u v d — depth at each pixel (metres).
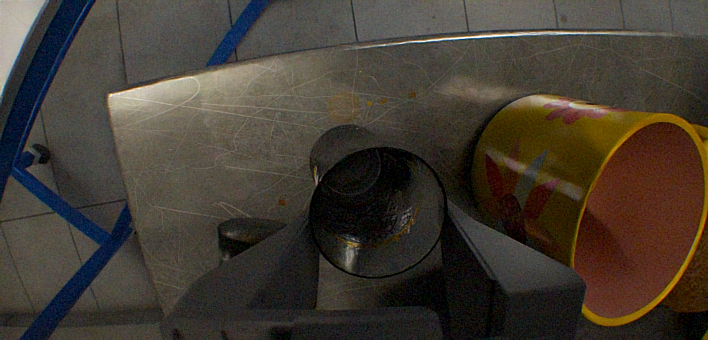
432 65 0.206
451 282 0.137
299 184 0.213
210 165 0.206
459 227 0.127
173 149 0.202
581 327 0.262
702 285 0.181
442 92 0.209
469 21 1.063
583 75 0.215
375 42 0.201
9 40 0.154
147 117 0.196
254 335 0.086
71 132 1.013
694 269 0.187
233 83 0.197
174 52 1.002
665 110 0.228
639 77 0.220
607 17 1.097
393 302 0.236
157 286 0.218
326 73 0.201
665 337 0.288
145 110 0.195
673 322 0.285
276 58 0.197
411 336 0.076
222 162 0.206
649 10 1.105
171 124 0.198
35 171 1.023
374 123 0.210
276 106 0.202
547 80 0.214
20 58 0.159
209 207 0.211
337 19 1.029
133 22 0.967
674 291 0.200
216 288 0.097
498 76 0.210
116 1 0.946
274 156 0.208
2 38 0.153
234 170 0.208
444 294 0.238
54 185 1.041
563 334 0.085
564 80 0.215
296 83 0.201
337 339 0.077
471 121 0.215
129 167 0.201
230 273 0.106
